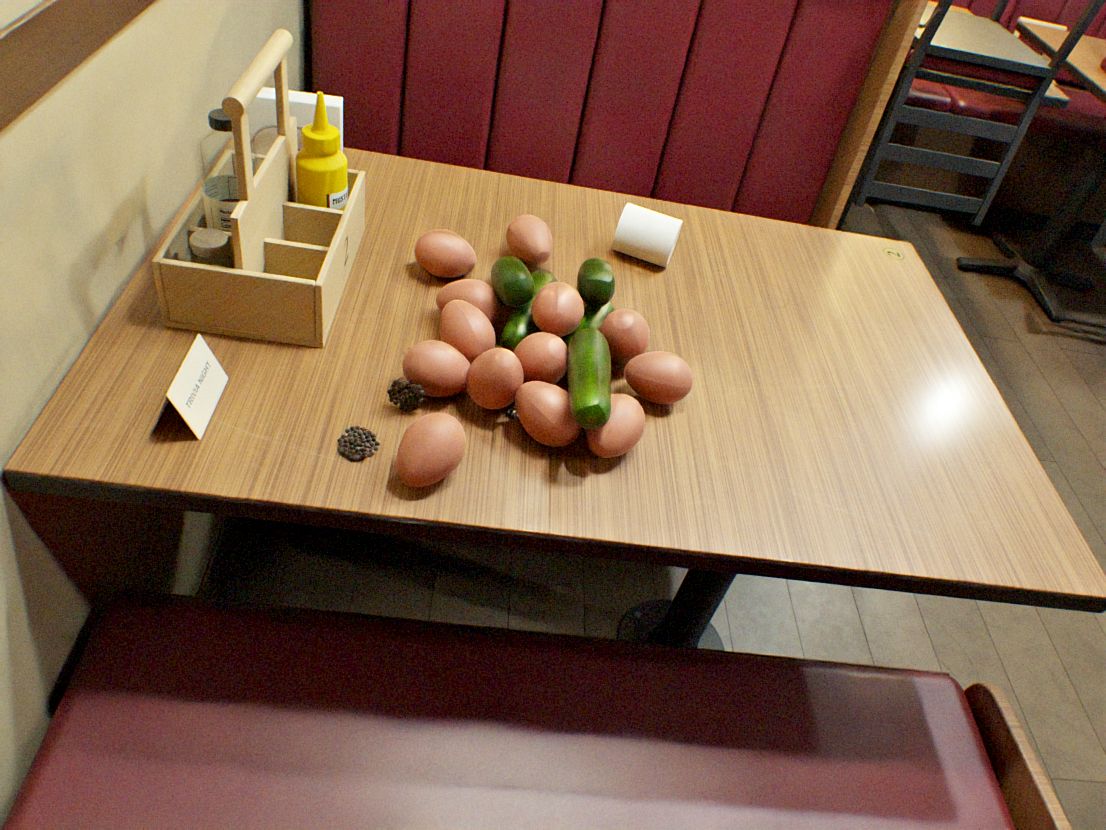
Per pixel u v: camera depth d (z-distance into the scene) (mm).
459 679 931
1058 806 901
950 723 1004
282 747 840
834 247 1271
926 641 1685
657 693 963
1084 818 1456
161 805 780
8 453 714
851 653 1629
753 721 959
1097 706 1641
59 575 842
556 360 848
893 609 1731
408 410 839
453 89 1563
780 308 1113
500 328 969
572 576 1644
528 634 998
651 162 1657
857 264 1244
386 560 1592
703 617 1420
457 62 1534
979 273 2932
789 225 1297
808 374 1014
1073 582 834
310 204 964
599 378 798
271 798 803
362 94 1566
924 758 963
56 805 763
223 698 866
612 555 777
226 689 874
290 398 824
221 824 778
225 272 819
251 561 1536
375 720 879
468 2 1471
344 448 781
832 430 943
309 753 841
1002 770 976
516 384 821
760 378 990
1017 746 958
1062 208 2748
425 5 1473
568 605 1593
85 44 735
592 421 764
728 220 1272
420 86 1559
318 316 857
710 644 1575
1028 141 2968
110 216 850
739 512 821
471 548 1650
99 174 813
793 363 1025
